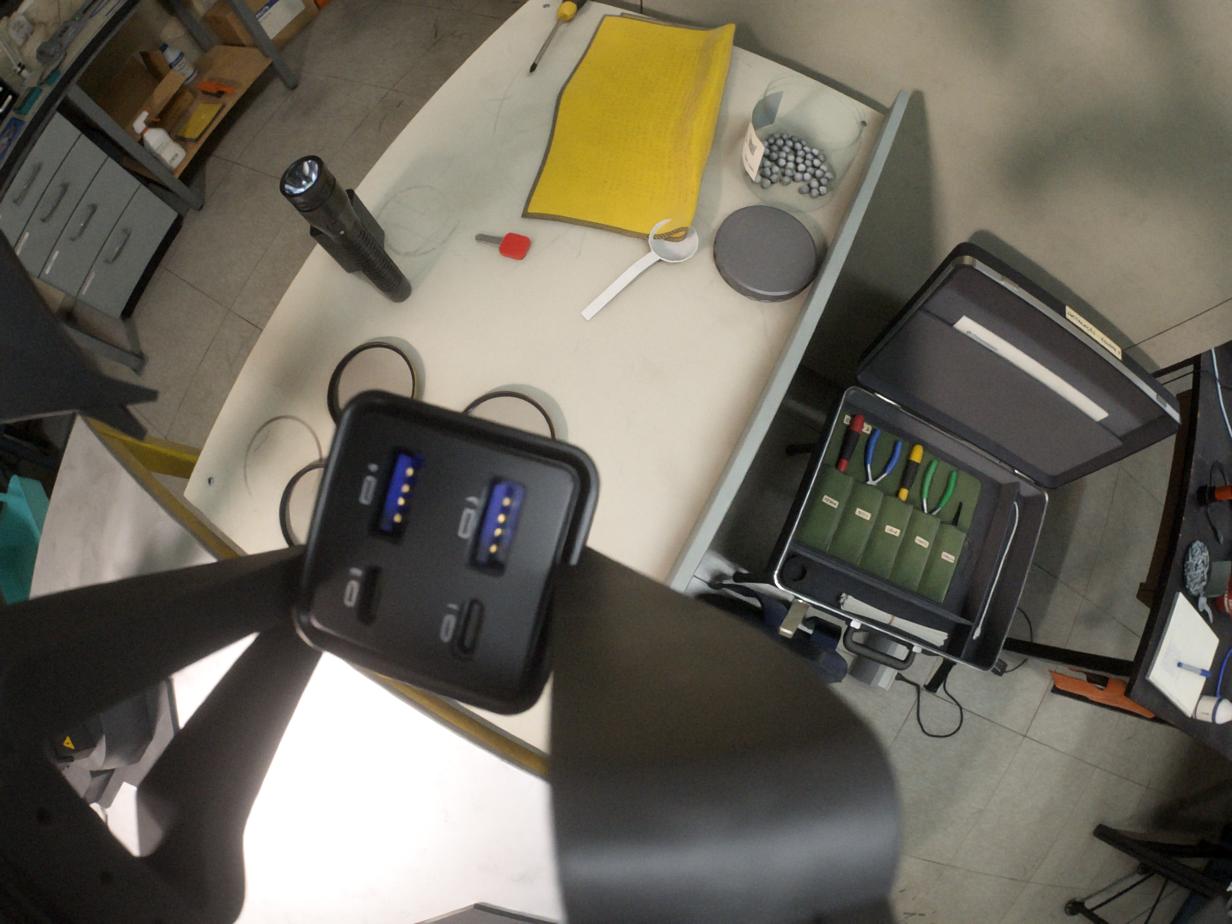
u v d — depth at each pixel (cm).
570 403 45.7
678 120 48.8
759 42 54.1
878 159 43.5
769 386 41.3
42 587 42.9
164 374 143.3
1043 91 37.4
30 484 86.6
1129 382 56.1
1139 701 56.0
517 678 7.6
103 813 38.8
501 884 39.4
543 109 50.0
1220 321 41.3
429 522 7.7
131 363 138.3
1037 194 50.5
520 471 7.8
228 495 44.9
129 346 145.3
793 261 45.7
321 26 164.4
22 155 68.3
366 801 40.5
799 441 138.1
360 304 47.2
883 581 87.4
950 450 88.2
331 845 39.7
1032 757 124.0
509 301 47.0
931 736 126.1
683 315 46.6
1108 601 130.0
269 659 7.6
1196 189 31.2
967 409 80.3
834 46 49.2
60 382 5.1
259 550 44.2
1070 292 60.3
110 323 147.0
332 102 156.6
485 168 49.0
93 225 107.8
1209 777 115.2
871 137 49.4
